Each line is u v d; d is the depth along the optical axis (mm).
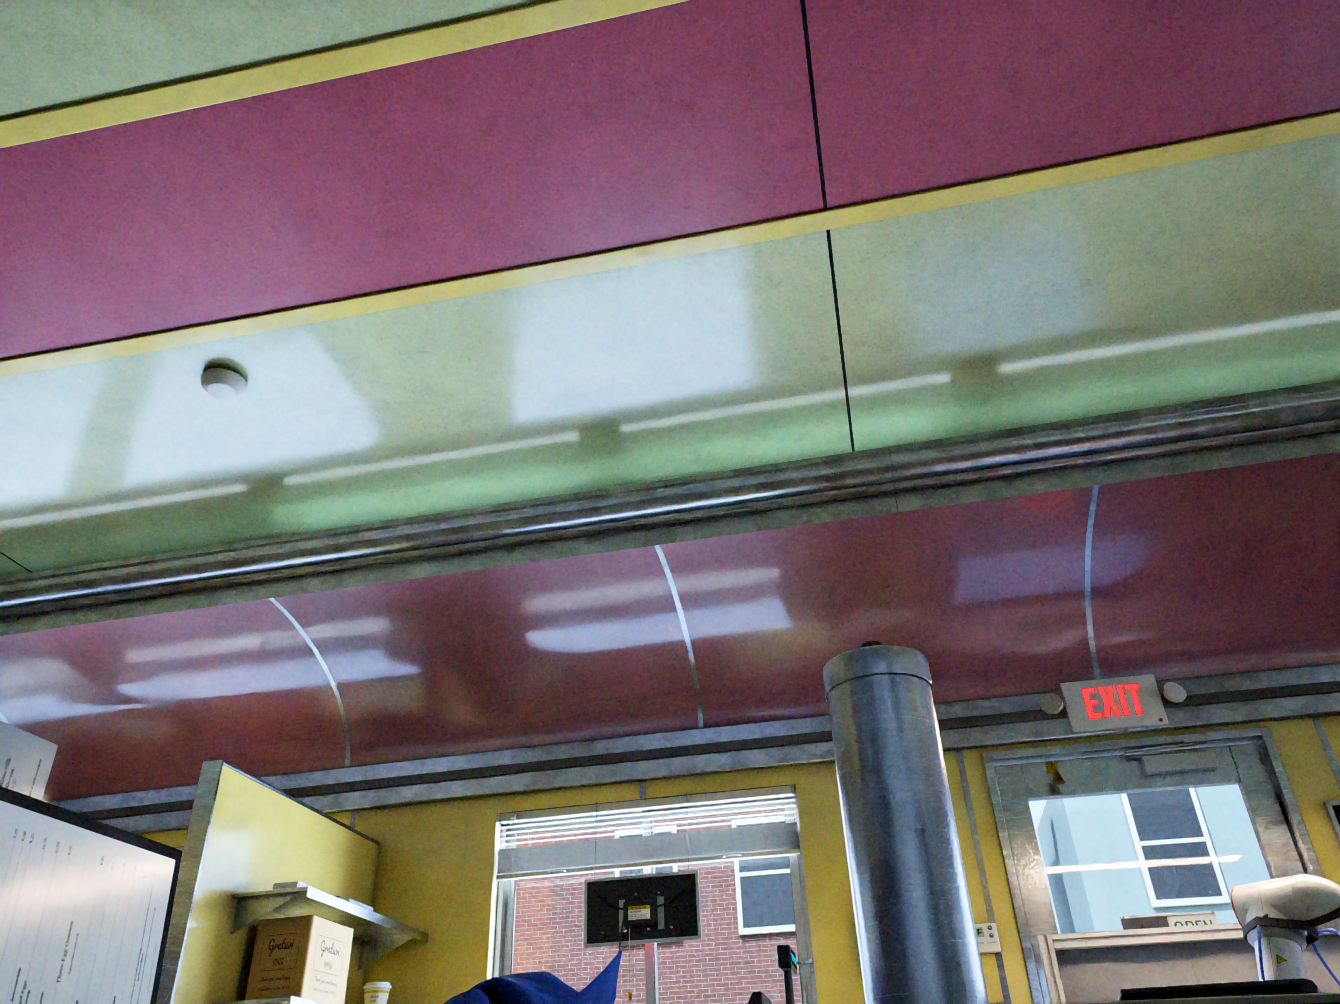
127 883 1022
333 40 2203
